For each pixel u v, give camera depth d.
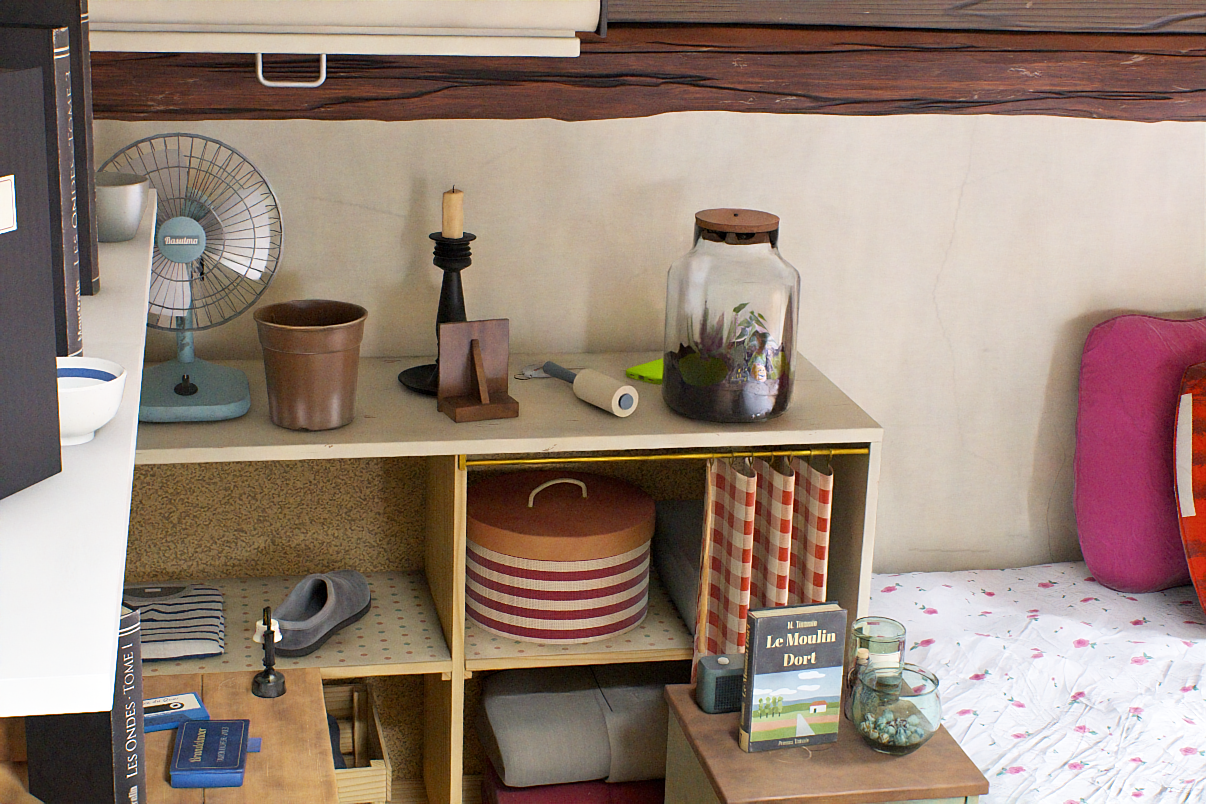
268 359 2.705
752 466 2.878
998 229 3.266
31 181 1.053
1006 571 3.373
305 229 3.026
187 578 3.140
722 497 2.859
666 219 3.141
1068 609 3.224
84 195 1.494
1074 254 3.308
